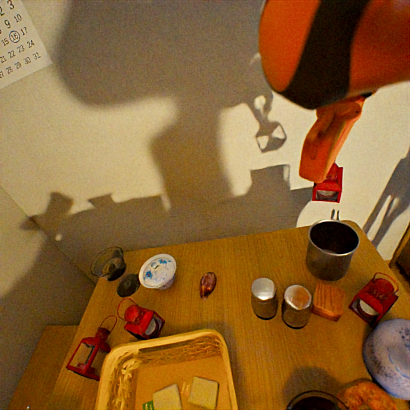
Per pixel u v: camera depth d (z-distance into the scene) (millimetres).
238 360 373
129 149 688
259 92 569
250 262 542
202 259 586
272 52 132
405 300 374
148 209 857
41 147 682
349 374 312
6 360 673
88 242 1006
